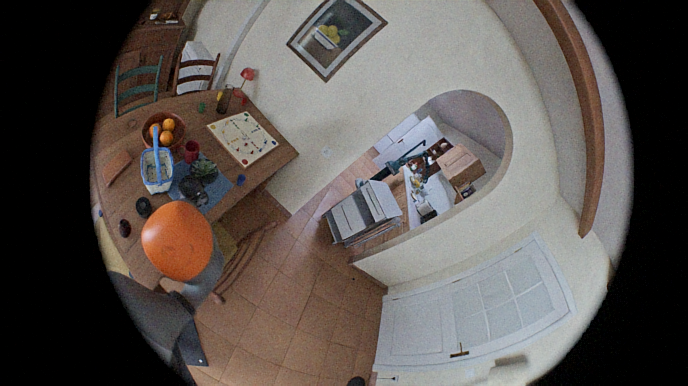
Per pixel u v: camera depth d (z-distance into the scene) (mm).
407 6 684
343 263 1865
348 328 1296
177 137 511
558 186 935
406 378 768
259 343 683
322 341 1028
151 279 175
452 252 1518
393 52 852
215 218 546
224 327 588
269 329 826
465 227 1341
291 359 732
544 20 242
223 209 599
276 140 1148
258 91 1102
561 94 482
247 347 594
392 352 1140
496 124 1607
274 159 1035
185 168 511
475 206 1224
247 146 888
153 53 421
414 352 1013
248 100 1111
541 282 676
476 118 2151
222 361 362
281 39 889
